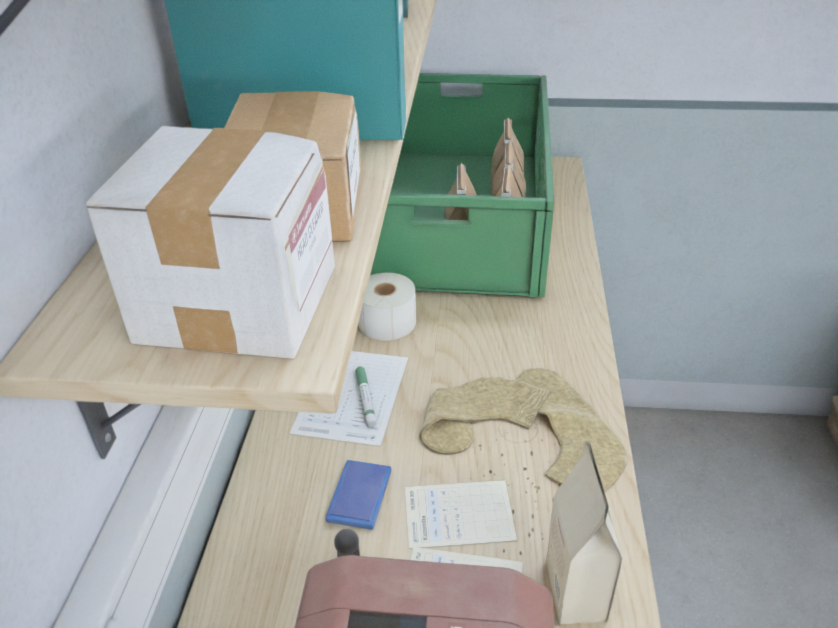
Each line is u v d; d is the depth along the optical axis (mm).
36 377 588
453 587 795
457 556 1031
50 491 686
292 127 724
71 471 720
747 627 1900
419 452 1182
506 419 1227
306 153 591
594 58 1835
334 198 702
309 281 612
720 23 1761
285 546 1052
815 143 1915
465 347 1376
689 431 2420
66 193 693
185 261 554
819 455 2332
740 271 2161
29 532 656
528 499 1107
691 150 1954
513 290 1481
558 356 1352
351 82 865
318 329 627
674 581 2004
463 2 1783
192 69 865
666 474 2285
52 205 672
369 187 816
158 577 819
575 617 950
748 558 2054
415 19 1266
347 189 700
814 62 1796
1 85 595
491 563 1022
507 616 770
